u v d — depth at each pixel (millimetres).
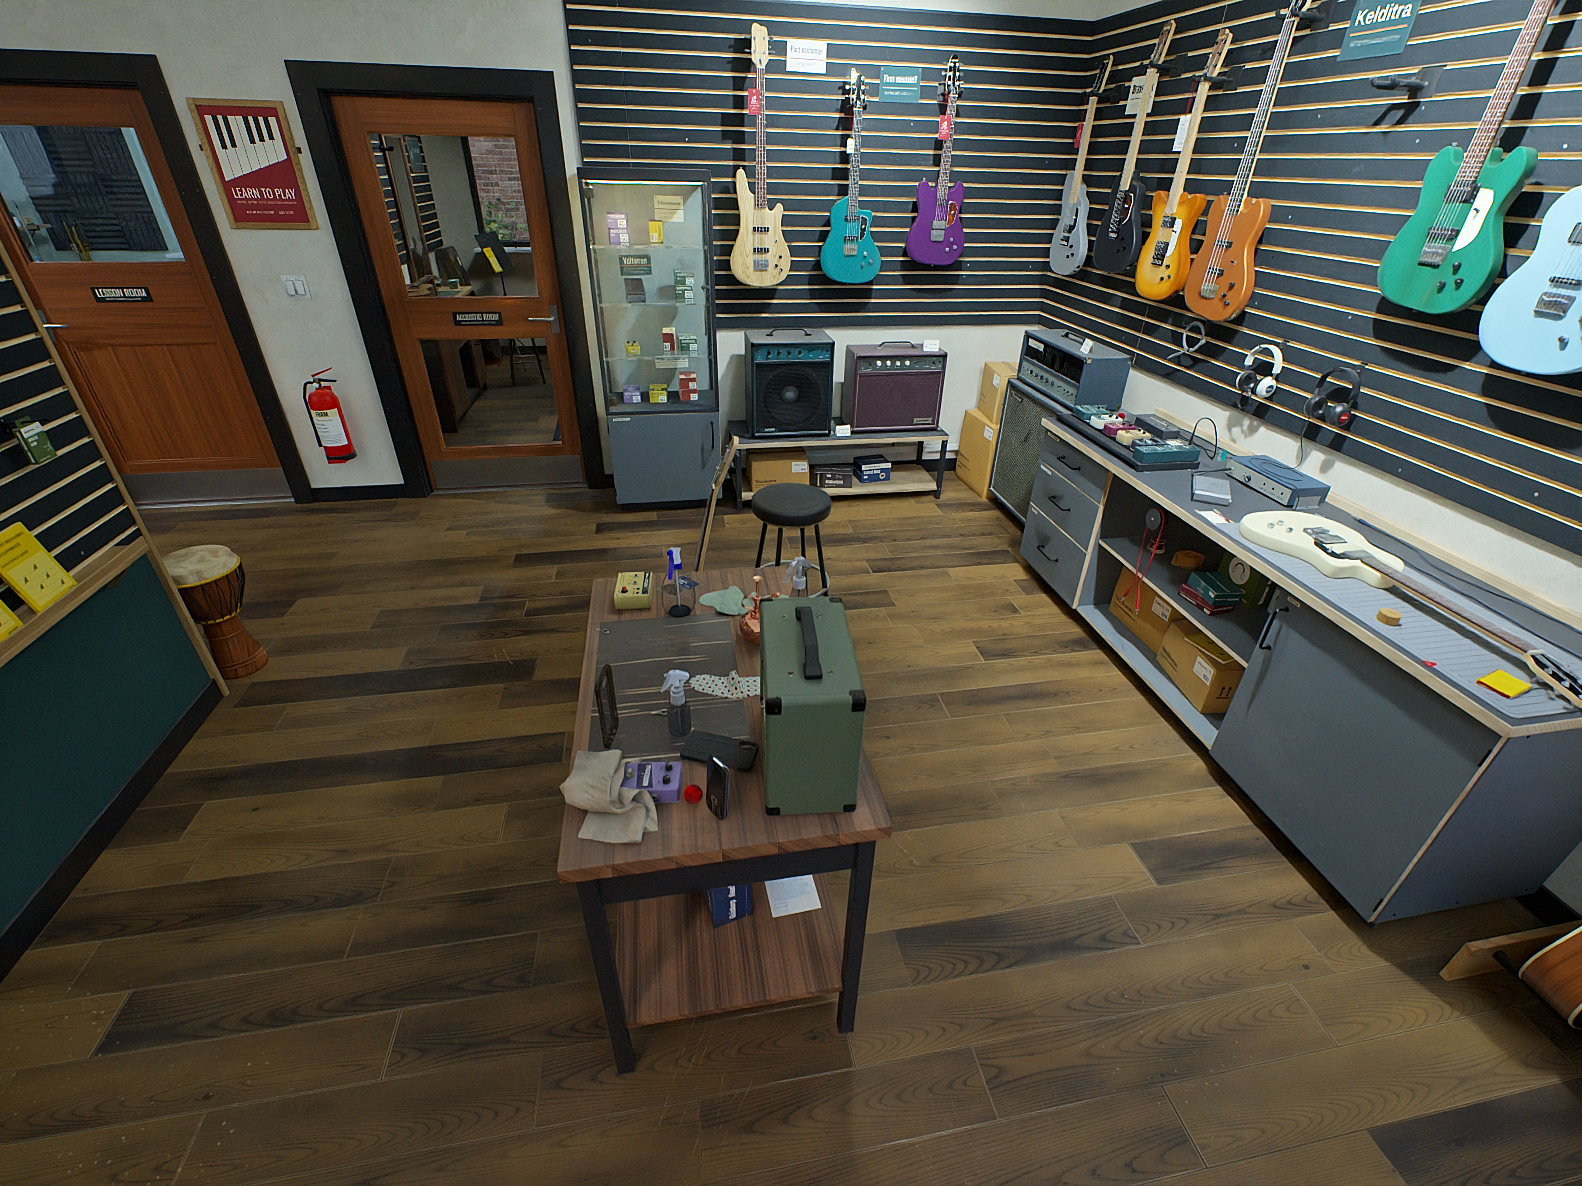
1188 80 3064
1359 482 2461
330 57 3209
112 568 2079
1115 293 3676
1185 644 2693
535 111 3449
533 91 3389
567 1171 1462
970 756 2523
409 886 2023
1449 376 2134
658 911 1768
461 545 3792
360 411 4007
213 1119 1524
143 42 3070
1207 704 2594
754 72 3513
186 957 1829
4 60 3001
